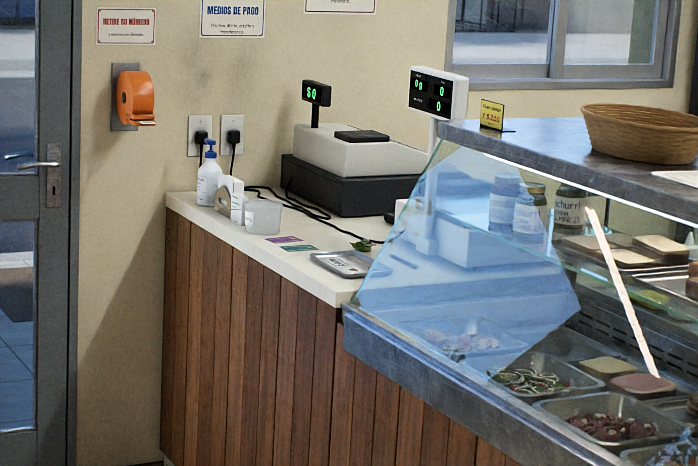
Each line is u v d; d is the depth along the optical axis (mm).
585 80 4840
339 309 3309
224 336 3898
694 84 4947
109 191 4157
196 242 4043
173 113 4192
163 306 4304
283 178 4334
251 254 3704
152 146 4186
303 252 3627
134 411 4348
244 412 3808
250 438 3783
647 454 2613
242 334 3792
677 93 5012
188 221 4085
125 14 4060
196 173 4267
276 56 4299
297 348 3499
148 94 3982
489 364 3084
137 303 4274
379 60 4457
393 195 4078
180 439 4238
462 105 3458
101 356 4260
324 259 3549
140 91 3972
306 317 3445
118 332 4268
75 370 4229
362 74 4442
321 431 3406
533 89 4735
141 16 4082
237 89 4266
